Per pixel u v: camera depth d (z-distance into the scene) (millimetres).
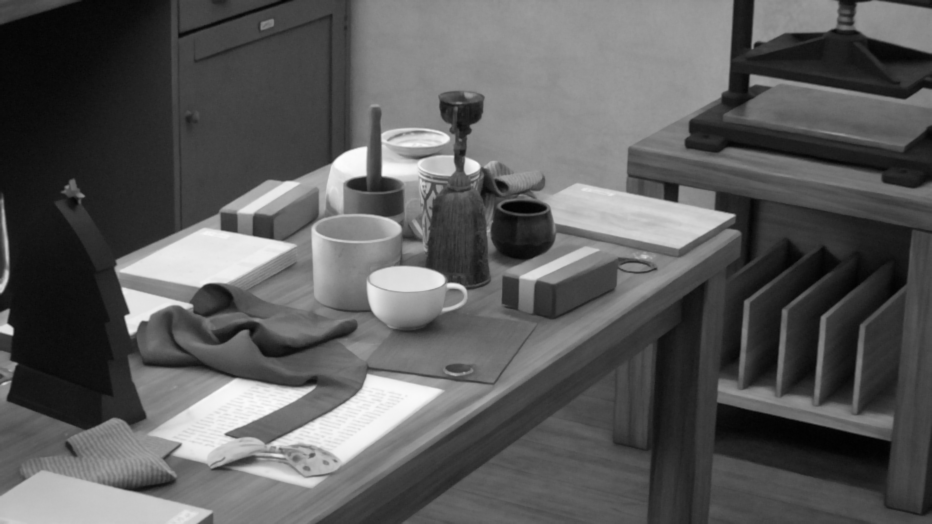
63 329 2409
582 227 3053
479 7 5168
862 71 4255
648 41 4979
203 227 3063
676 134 4428
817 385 4373
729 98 4460
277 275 2886
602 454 4517
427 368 2590
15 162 5037
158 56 4742
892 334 4454
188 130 4831
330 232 2820
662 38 4959
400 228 2780
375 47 5344
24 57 4929
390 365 2597
